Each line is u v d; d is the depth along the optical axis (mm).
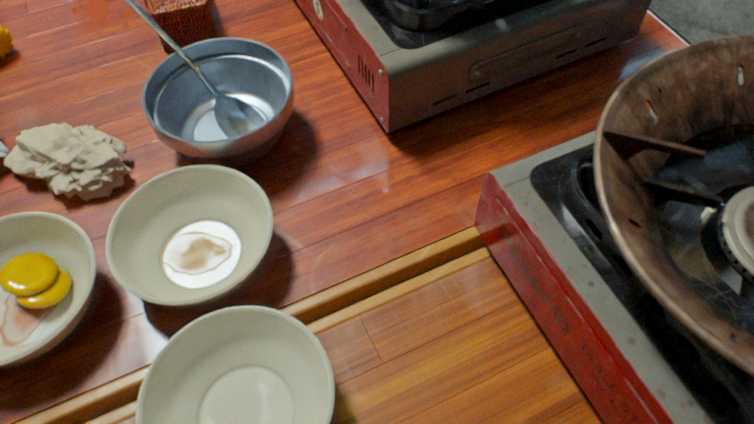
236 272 472
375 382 431
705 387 336
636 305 365
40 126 579
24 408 423
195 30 627
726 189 524
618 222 338
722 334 307
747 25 1779
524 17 527
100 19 672
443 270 482
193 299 423
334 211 517
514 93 596
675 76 414
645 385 339
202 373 423
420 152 554
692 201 388
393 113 530
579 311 378
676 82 415
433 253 492
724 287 378
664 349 349
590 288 374
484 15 527
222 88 587
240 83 585
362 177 538
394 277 489
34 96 603
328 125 575
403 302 466
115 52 639
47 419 419
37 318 456
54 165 513
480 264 485
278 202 523
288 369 425
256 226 487
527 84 603
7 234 473
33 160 521
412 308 463
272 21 665
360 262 488
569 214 405
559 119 575
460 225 507
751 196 399
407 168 543
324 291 474
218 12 676
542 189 417
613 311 365
